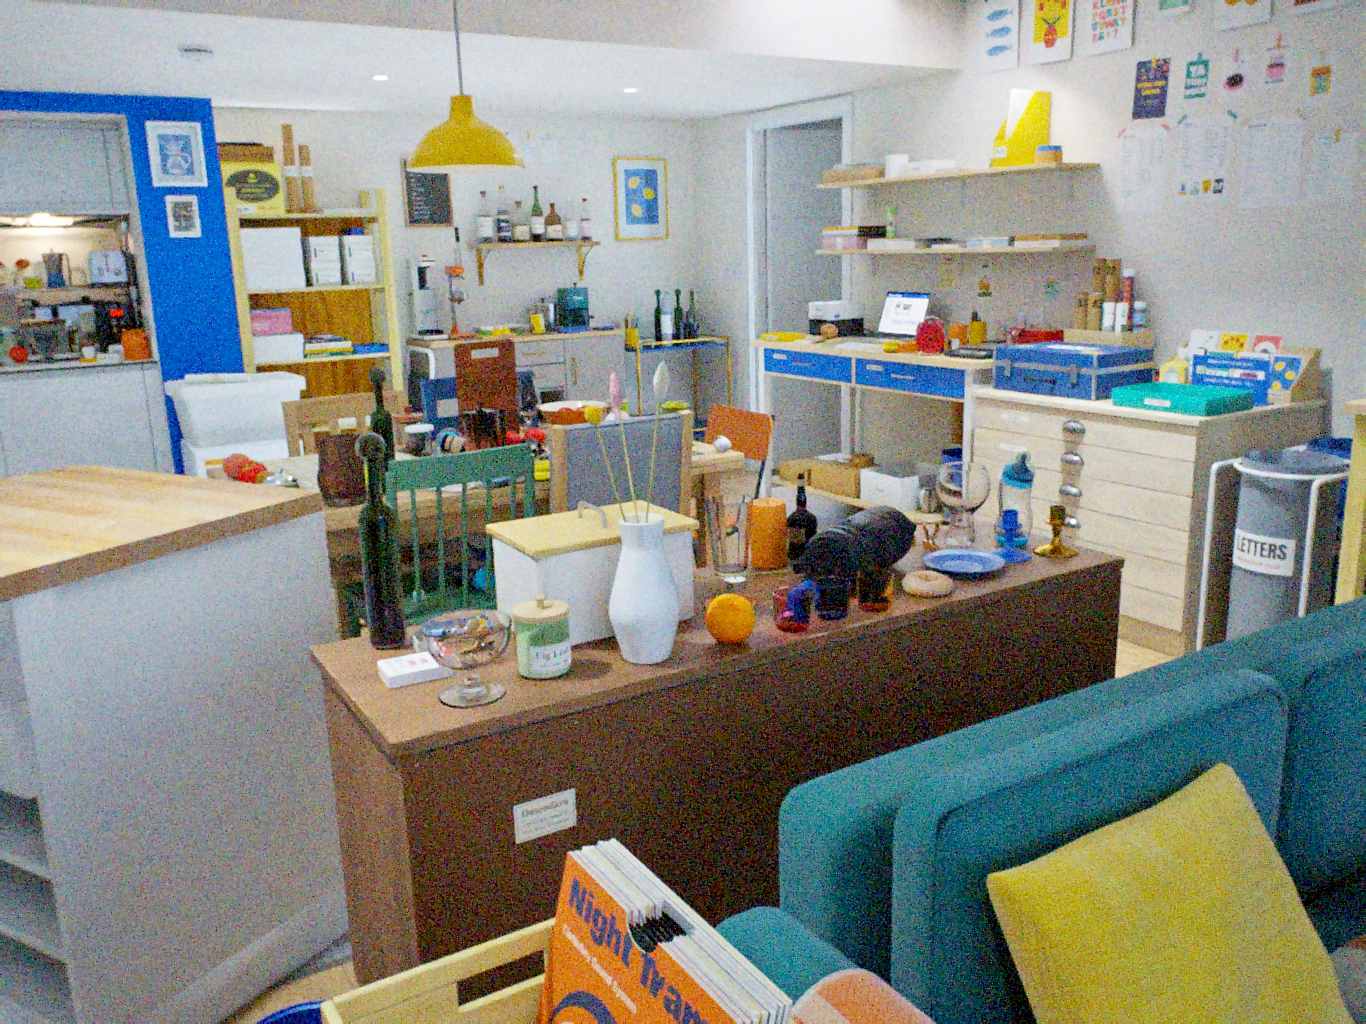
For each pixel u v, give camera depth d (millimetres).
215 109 5530
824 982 1190
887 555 1974
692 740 1642
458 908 1489
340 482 2806
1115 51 4334
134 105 5069
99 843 1823
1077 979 1080
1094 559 2094
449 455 2790
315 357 5706
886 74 5088
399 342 5887
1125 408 3726
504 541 1743
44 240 5595
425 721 1460
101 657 1797
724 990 948
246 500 2106
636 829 1619
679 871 1674
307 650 2172
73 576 1744
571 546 1677
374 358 6137
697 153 6906
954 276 5222
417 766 1420
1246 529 3428
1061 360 3982
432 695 1544
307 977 2193
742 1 4360
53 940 1838
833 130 6798
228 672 2015
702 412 7289
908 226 5434
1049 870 1124
